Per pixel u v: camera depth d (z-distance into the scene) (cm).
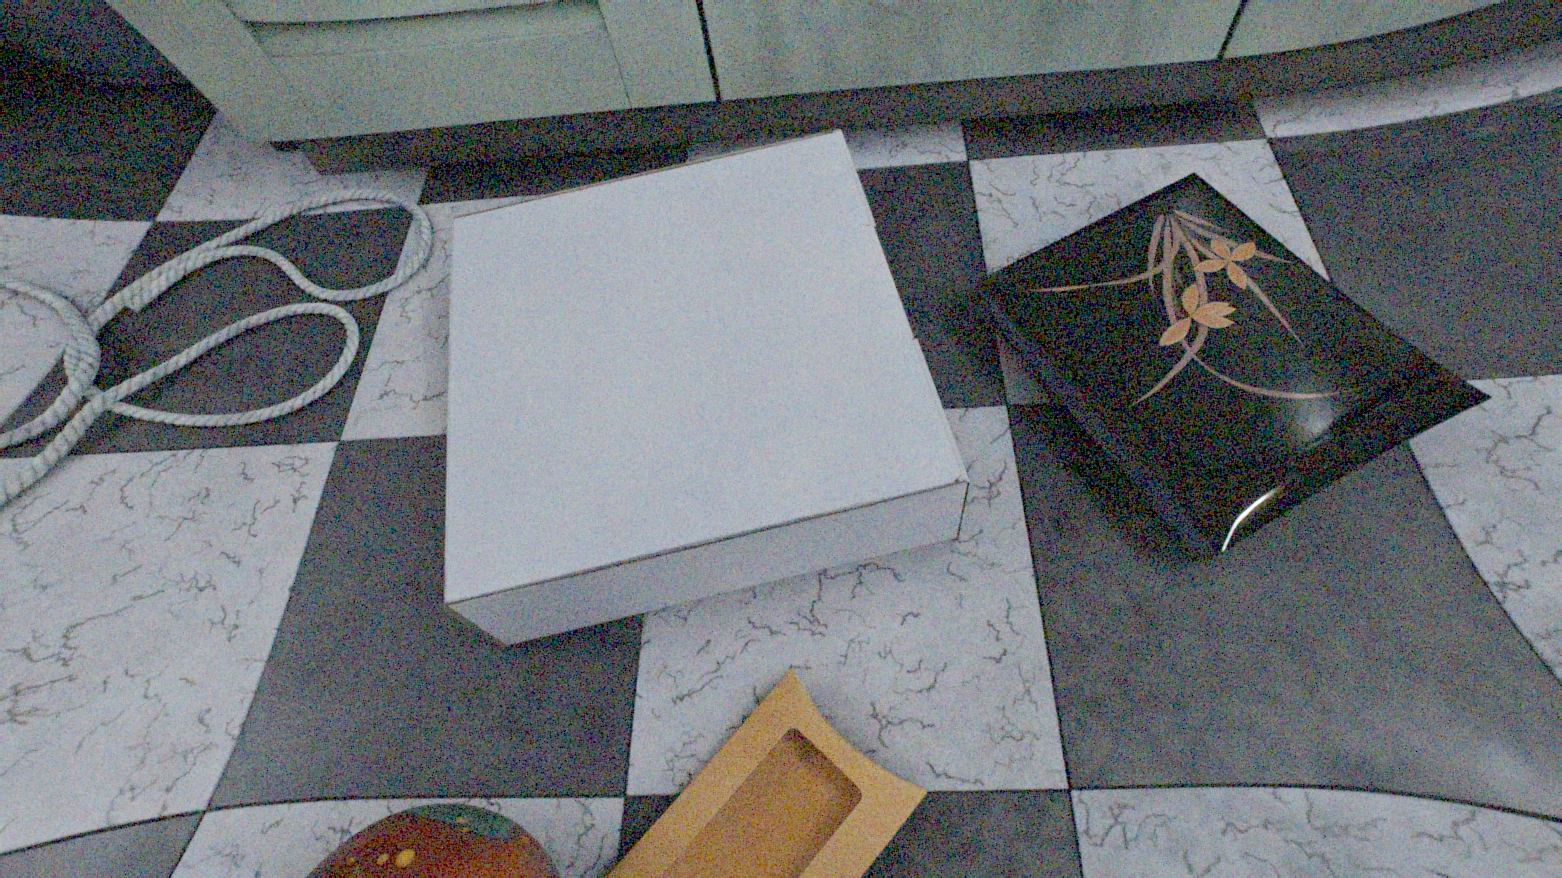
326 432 60.7
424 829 36.9
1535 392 52.7
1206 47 60.0
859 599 50.0
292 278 68.5
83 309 69.5
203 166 78.4
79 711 51.6
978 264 62.7
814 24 58.4
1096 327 52.9
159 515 58.3
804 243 54.5
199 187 76.9
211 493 58.9
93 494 59.8
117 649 53.4
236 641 52.7
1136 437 48.9
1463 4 59.1
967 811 43.4
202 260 70.6
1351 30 59.5
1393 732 43.5
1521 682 44.5
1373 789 42.3
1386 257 59.2
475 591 43.9
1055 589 49.1
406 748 48.1
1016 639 47.8
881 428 46.5
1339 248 60.1
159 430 62.3
